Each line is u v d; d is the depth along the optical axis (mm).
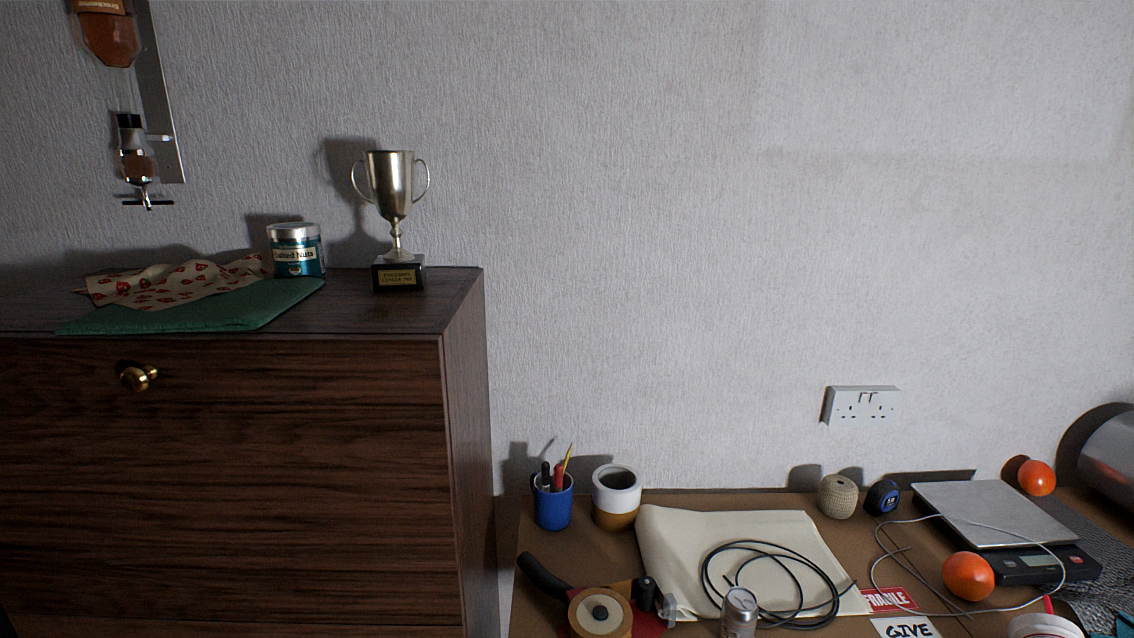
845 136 903
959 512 987
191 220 938
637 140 902
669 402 1078
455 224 948
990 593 853
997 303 1013
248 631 756
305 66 854
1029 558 883
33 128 877
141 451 648
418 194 929
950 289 1002
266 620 748
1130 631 763
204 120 880
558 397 1071
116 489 667
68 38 831
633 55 856
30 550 703
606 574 902
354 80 863
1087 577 856
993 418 1104
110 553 704
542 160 912
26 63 842
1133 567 897
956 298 1009
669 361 1046
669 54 856
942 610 822
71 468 656
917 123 896
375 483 667
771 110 888
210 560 709
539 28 841
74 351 600
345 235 952
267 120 882
